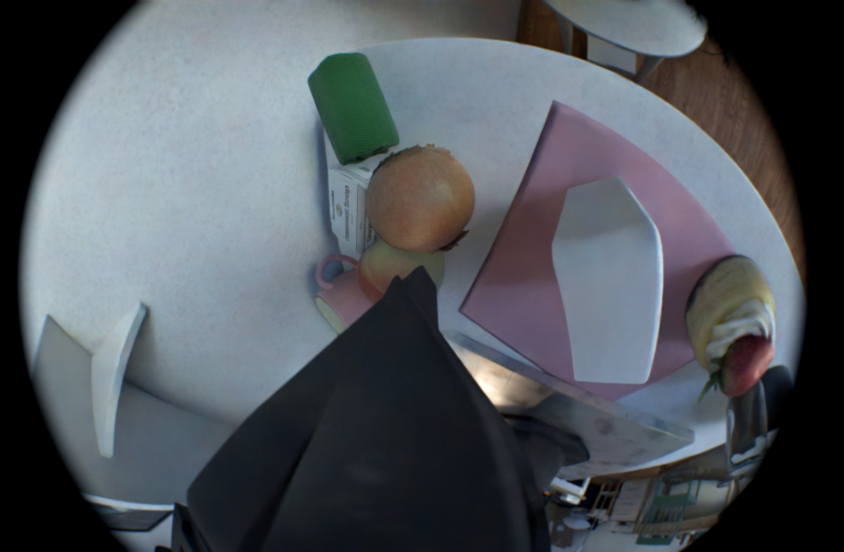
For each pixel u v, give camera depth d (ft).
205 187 0.495
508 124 0.357
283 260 0.962
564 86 0.237
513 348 0.733
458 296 0.771
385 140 0.442
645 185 0.236
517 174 0.414
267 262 0.887
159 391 0.515
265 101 0.490
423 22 0.639
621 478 3.848
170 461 0.308
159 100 0.188
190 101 0.281
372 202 0.404
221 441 0.784
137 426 0.258
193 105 0.298
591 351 0.208
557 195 0.381
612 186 0.231
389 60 0.388
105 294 0.245
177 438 0.453
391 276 0.555
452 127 0.435
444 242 0.438
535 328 0.618
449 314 0.865
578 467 0.813
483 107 0.363
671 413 0.329
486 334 0.789
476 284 0.683
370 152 0.460
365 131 0.412
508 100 0.323
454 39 0.280
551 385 0.641
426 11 0.585
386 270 0.558
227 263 0.710
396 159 0.385
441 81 0.370
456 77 0.346
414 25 0.629
